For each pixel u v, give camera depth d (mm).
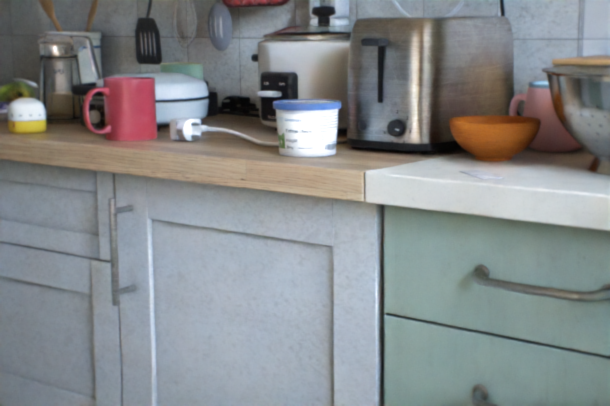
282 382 1571
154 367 1730
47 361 1900
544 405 1306
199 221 1620
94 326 1799
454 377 1379
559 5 1843
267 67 1811
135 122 1735
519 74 1904
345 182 1398
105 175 1733
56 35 2030
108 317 1774
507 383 1333
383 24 1543
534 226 1282
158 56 2346
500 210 1265
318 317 1513
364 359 1463
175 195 1643
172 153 1585
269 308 1567
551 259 1274
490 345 1340
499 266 1317
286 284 1541
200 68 2142
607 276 1235
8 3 2736
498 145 1430
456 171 1371
